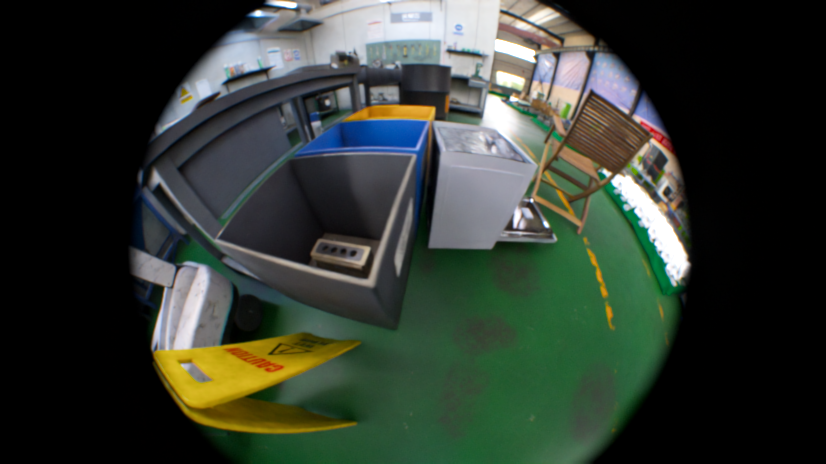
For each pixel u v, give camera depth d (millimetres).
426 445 380
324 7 1132
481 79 2088
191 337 234
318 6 1183
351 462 316
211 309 350
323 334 638
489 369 553
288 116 2494
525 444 319
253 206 392
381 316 392
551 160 899
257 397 412
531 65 10969
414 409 475
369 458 337
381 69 1004
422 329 666
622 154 435
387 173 506
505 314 687
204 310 317
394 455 352
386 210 643
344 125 745
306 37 1655
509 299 728
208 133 198
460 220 715
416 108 949
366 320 517
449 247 885
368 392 511
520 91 14505
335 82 640
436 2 1166
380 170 500
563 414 357
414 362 587
